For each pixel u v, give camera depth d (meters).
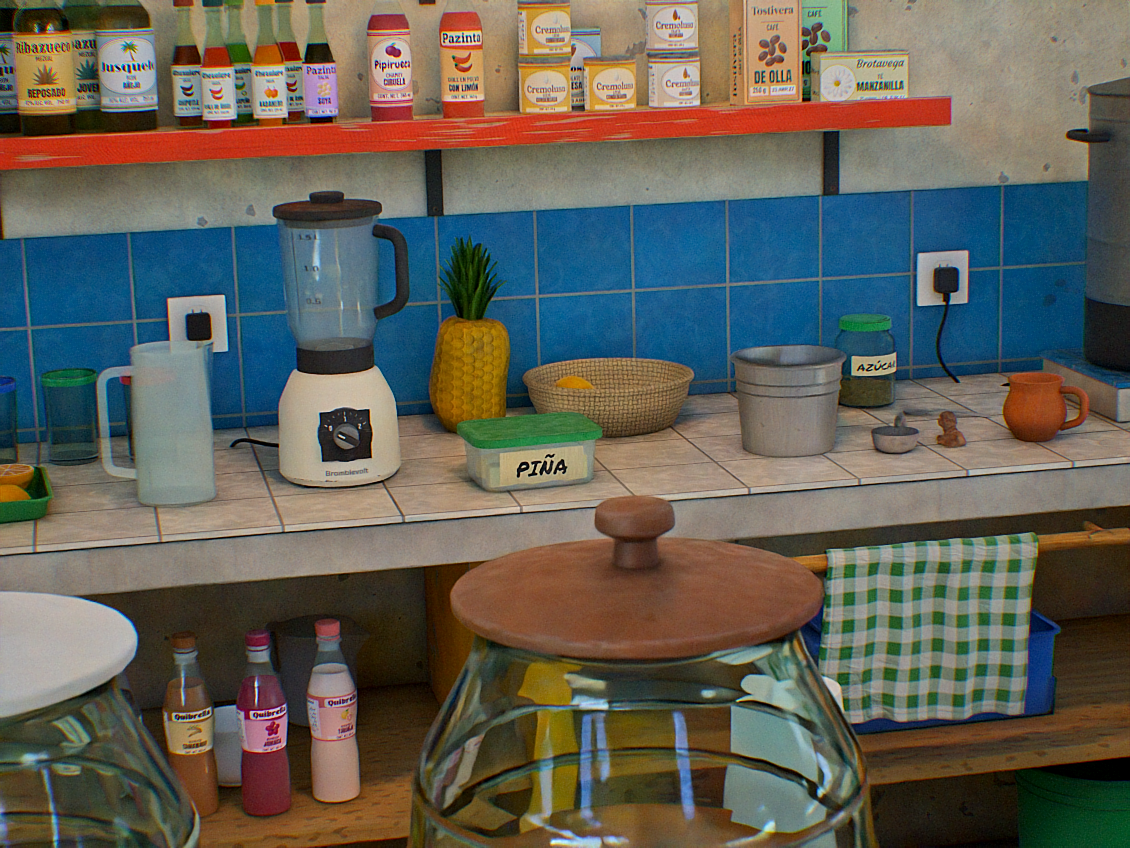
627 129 3.095
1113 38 3.481
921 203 3.461
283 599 3.380
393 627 3.427
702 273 3.408
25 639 1.053
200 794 2.926
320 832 2.890
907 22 3.404
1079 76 3.482
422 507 2.810
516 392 3.383
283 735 2.926
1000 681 2.914
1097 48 3.479
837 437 3.132
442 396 3.191
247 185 3.240
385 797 2.989
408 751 3.157
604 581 1.114
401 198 3.292
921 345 3.510
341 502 2.846
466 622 1.105
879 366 3.294
